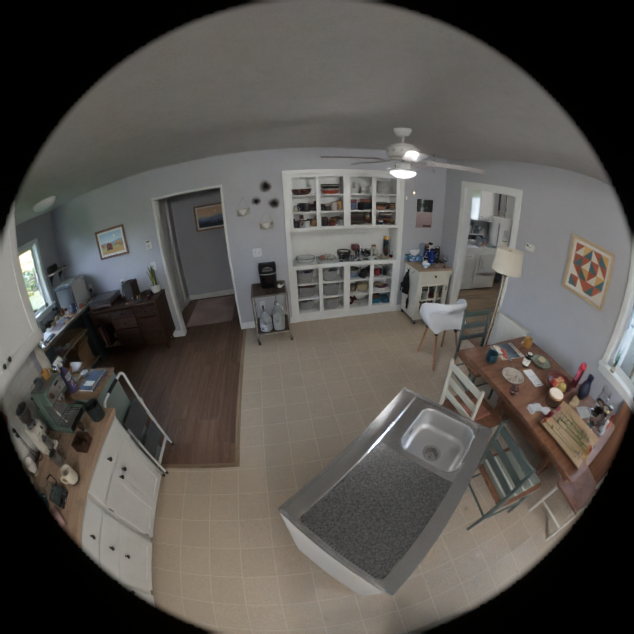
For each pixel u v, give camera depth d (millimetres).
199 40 330
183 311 4441
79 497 695
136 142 1161
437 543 1243
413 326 3733
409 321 3862
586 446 875
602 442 852
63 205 2284
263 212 3096
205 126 1276
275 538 1387
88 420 1145
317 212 3214
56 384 981
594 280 1329
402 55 492
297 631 736
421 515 837
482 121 1008
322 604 945
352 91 899
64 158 758
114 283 3080
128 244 2882
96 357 3020
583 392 1212
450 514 807
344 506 915
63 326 2299
